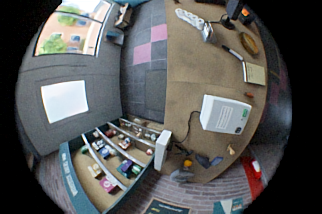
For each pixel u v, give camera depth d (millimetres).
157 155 367
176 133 413
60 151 307
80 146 755
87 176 360
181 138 404
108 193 276
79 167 412
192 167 414
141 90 1599
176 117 388
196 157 340
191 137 370
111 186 346
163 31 959
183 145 409
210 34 145
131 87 1723
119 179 499
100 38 899
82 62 833
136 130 1418
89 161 592
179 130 398
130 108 1936
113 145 795
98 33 823
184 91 332
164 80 1283
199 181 409
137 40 1278
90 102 1232
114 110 1909
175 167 503
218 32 135
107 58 1341
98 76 1287
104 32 912
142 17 965
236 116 142
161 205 231
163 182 527
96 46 971
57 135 481
